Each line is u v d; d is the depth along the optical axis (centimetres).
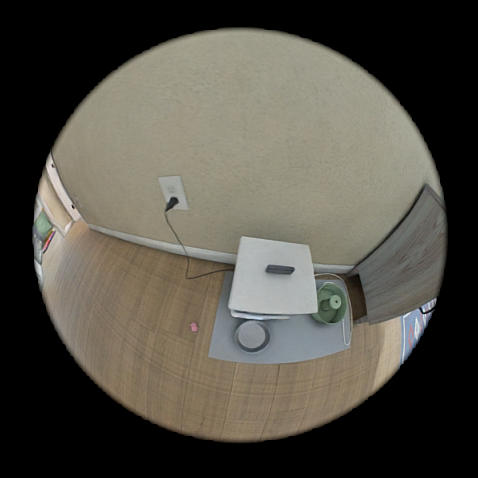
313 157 20.6
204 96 13.4
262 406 15.8
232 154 23.6
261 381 25.4
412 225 15.2
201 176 28.7
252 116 16.6
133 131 17.2
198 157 24.7
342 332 34.9
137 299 43.4
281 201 31.3
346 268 52.3
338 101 9.0
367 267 40.4
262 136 19.7
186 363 29.0
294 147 20.1
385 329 25.6
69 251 47.3
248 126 18.4
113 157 21.9
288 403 15.2
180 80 9.4
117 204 39.9
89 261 49.0
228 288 52.6
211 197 33.6
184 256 62.3
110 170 25.7
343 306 39.3
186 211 39.0
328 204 28.7
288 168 24.1
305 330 39.2
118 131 15.6
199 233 47.4
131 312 38.2
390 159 11.6
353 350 26.4
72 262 42.1
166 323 39.3
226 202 34.3
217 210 37.1
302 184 26.3
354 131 12.4
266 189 29.4
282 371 27.9
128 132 16.9
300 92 10.6
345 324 37.3
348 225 32.2
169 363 27.2
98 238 64.3
